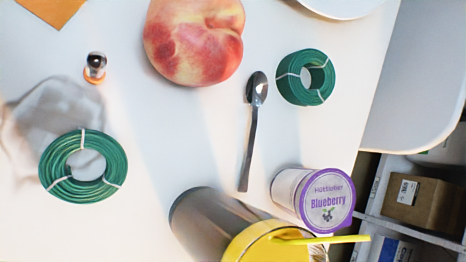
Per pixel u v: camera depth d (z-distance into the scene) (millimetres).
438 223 1149
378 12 404
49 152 237
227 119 323
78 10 262
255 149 338
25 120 251
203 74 241
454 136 1192
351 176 1389
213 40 229
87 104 269
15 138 248
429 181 1162
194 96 308
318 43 366
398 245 1284
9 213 249
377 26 404
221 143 322
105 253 280
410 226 1389
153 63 248
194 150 310
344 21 381
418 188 1190
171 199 303
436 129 365
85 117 269
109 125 277
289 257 206
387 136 412
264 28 337
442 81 380
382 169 1305
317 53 337
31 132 253
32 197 255
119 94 280
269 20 339
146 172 292
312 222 289
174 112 301
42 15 249
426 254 1417
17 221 252
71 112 264
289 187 307
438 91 379
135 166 288
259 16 333
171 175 302
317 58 337
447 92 370
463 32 381
